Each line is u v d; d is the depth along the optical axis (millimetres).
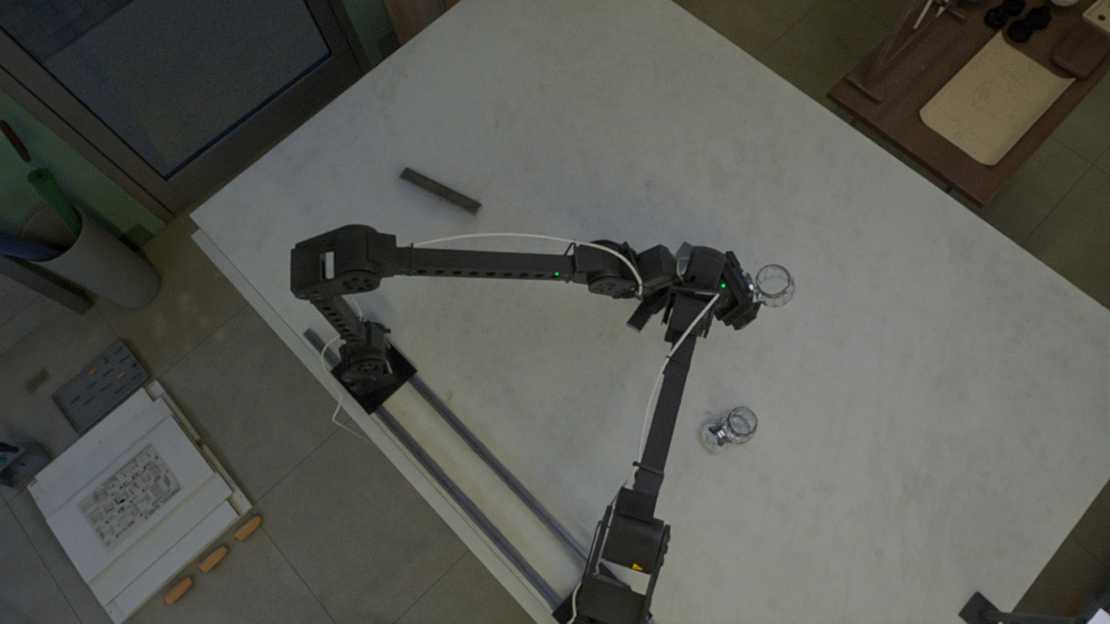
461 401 1511
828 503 1399
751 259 1590
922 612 1321
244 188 1728
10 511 2301
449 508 1437
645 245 1616
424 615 2126
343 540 2215
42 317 2544
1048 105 1730
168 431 2316
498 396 1511
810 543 1374
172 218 2647
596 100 1762
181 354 2464
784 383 1488
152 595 2178
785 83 1751
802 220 1617
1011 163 1703
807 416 1461
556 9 1871
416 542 2201
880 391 1471
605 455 1455
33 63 1912
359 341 1291
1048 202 2491
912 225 1598
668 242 1616
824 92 2701
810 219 1617
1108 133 2575
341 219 1682
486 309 1582
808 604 1336
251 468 2310
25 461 2352
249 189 1726
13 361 2489
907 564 1351
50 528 2275
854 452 1430
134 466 2280
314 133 1773
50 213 2216
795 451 1437
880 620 1320
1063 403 1441
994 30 1842
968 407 1449
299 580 2180
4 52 1840
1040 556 1343
